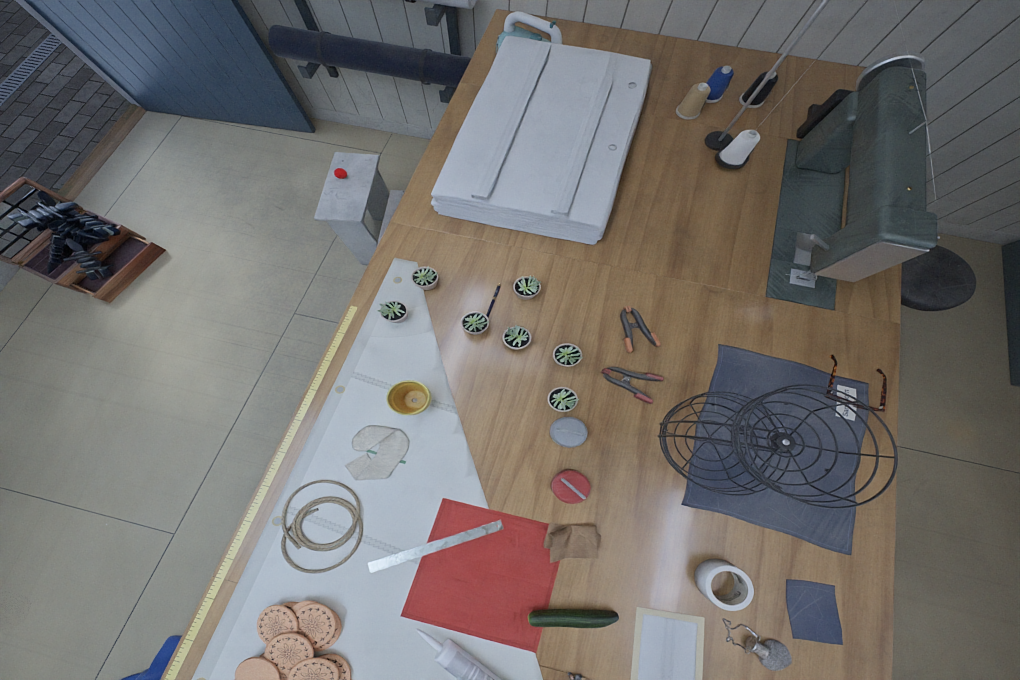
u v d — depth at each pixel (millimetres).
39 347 1899
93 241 1895
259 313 1956
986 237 2062
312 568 908
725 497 957
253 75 1949
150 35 1819
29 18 2615
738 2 1310
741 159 1210
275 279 2015
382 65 1692
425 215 1209
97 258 1907
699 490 962
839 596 893
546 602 887
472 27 1598
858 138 1020
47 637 1530
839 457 987
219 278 2016
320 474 973
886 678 846
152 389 1835
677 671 847
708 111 1342
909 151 913
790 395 1036
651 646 861
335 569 908
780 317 1106
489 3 1493
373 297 1123
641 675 845
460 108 1344
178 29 1762
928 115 1528
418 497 957
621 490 963
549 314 1108
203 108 2248
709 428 1009
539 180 1101
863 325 1099
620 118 1172
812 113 1312
